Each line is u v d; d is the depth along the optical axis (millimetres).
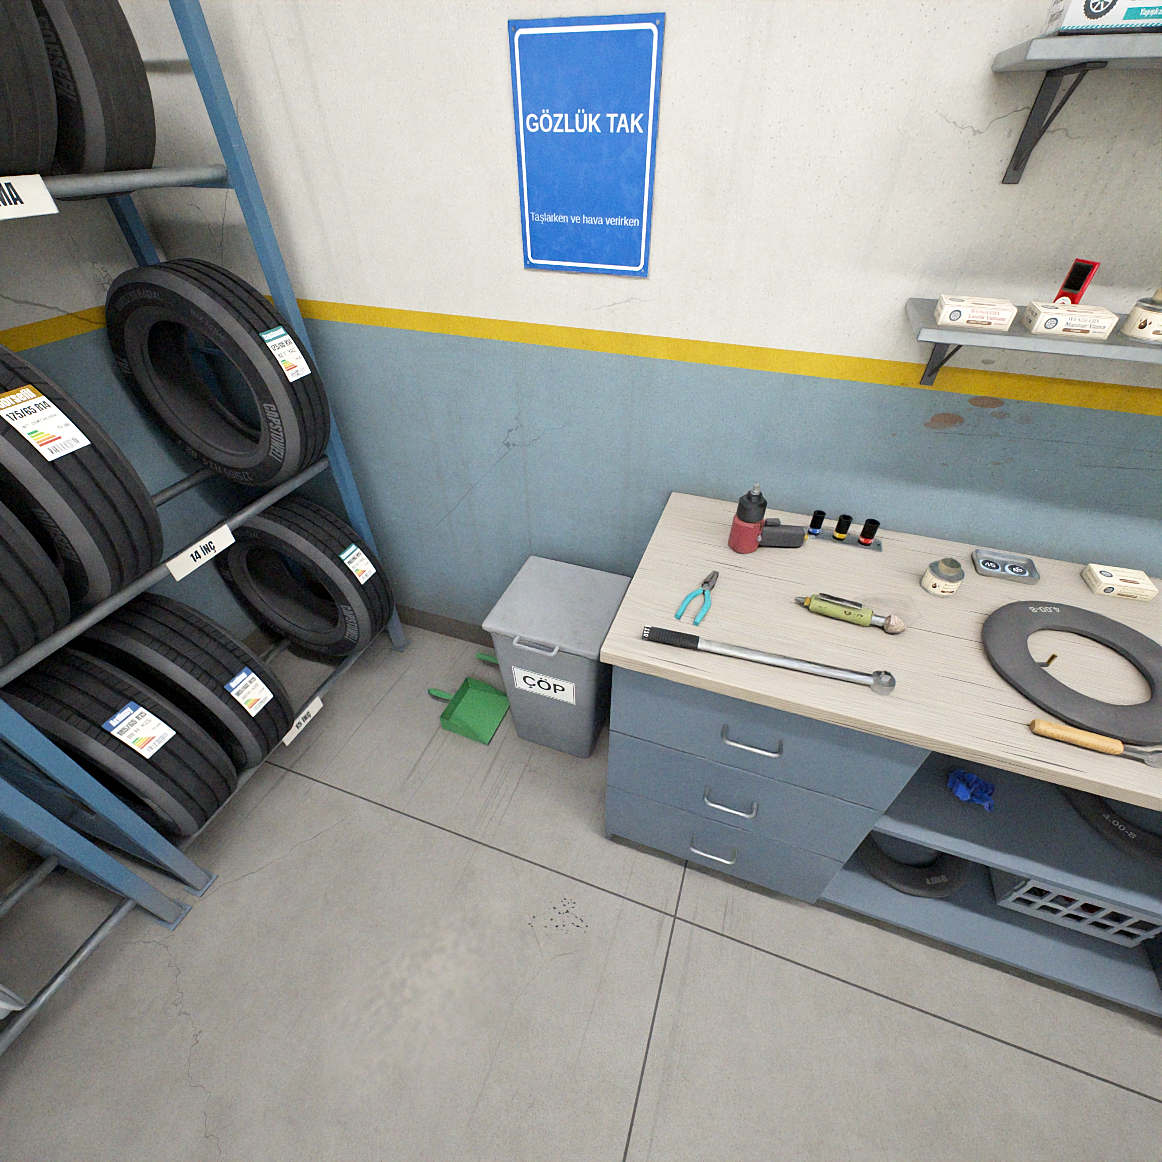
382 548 2102
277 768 1854
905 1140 1179
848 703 958
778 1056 1284
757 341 1197
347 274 1427
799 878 1388
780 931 1482
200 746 1345
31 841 1506
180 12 1053
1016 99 854
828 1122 1200
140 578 1257
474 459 1673
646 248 1151
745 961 1429
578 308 1282
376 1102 1224
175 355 1597
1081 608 1108
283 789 1795
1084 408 1074
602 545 1717
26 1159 1157
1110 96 821
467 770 1848
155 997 1370
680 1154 1163
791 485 1380
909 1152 1165
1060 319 853
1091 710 913
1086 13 665
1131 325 845
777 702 978
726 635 1084
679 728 1159
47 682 1215
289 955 1439
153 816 1473
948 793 1259
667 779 1303
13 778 1432
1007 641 1034
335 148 1241
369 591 1817
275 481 1574
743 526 1236
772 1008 1354
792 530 1268
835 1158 1158
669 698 1106
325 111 1199
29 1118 1204
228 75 1220
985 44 830
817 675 1006
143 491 1094
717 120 989
